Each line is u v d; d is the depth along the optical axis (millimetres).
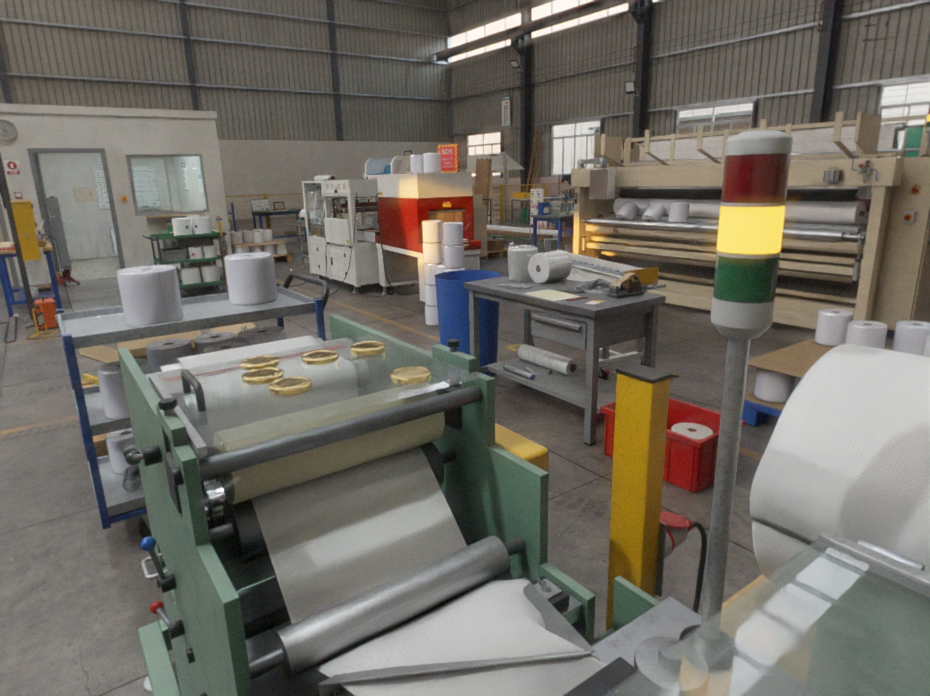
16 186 9155
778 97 17339
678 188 7451
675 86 19936
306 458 905
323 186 8364
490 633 627
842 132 5871
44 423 3954
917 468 729
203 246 8244
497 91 27177
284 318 6799
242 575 1555
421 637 700
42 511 2881
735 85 18297
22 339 6170
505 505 1026
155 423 914
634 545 1131
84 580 2368
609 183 6893
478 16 27351
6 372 5076
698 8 18830
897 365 845
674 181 6417
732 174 594
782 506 828
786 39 16909
